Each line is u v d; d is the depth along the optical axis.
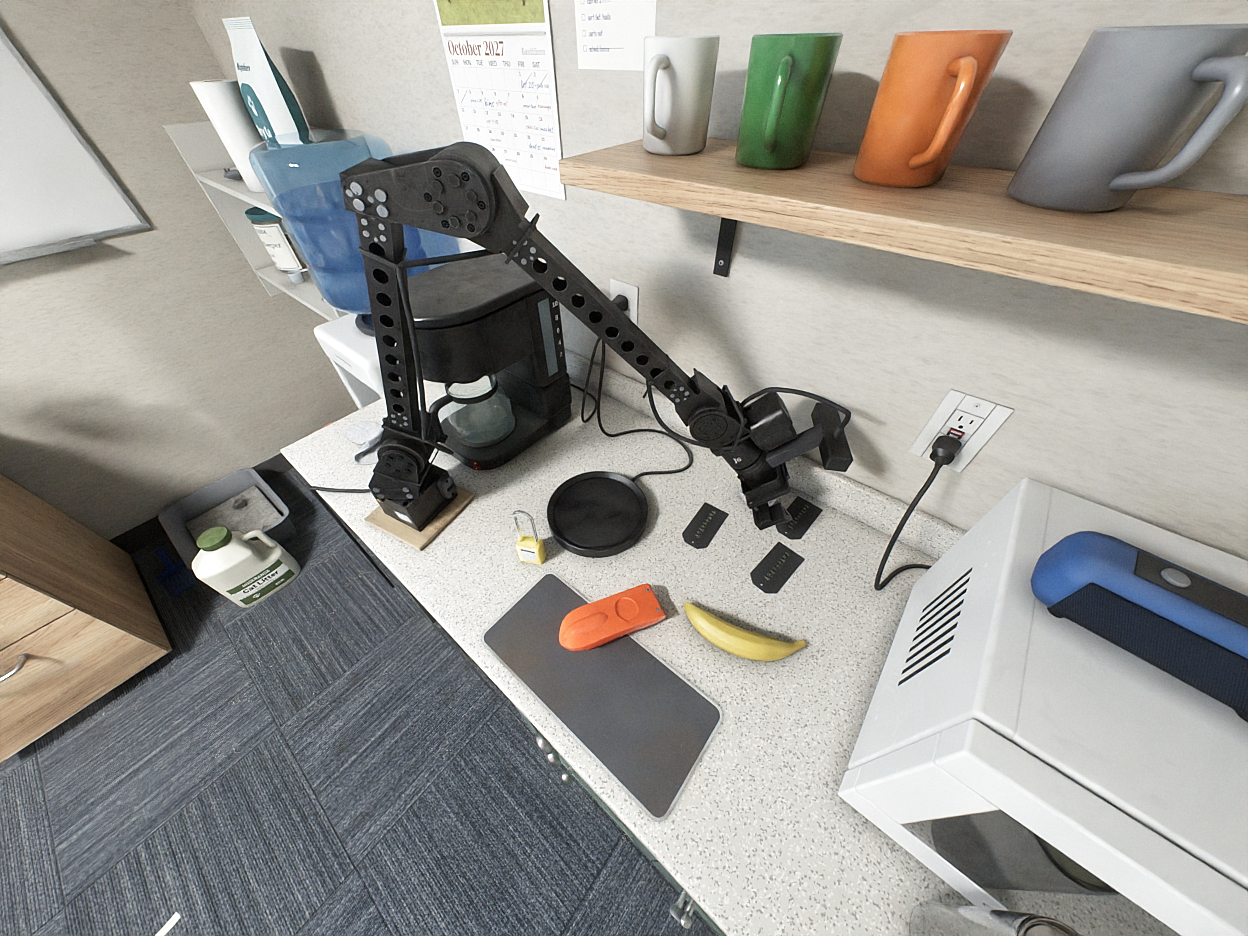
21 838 1.156
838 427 0.576
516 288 0.675
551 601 0.643
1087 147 0.293
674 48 0.418
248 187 1.174
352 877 1.090
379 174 0.366
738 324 0.698
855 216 0.332
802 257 0.578
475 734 1.306
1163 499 0.480
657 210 0.677
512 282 0.690
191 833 1.156
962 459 0.588
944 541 0.660
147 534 1.798
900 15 0.404
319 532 1.847
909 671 0.465
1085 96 0.286
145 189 1.382
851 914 0.415
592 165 0.457
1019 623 0.352
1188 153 0.258
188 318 1.596
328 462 0.864
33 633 1.144
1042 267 0.283
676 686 0.557
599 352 0.967
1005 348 0.494
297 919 1.040
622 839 1.132
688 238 0.670
